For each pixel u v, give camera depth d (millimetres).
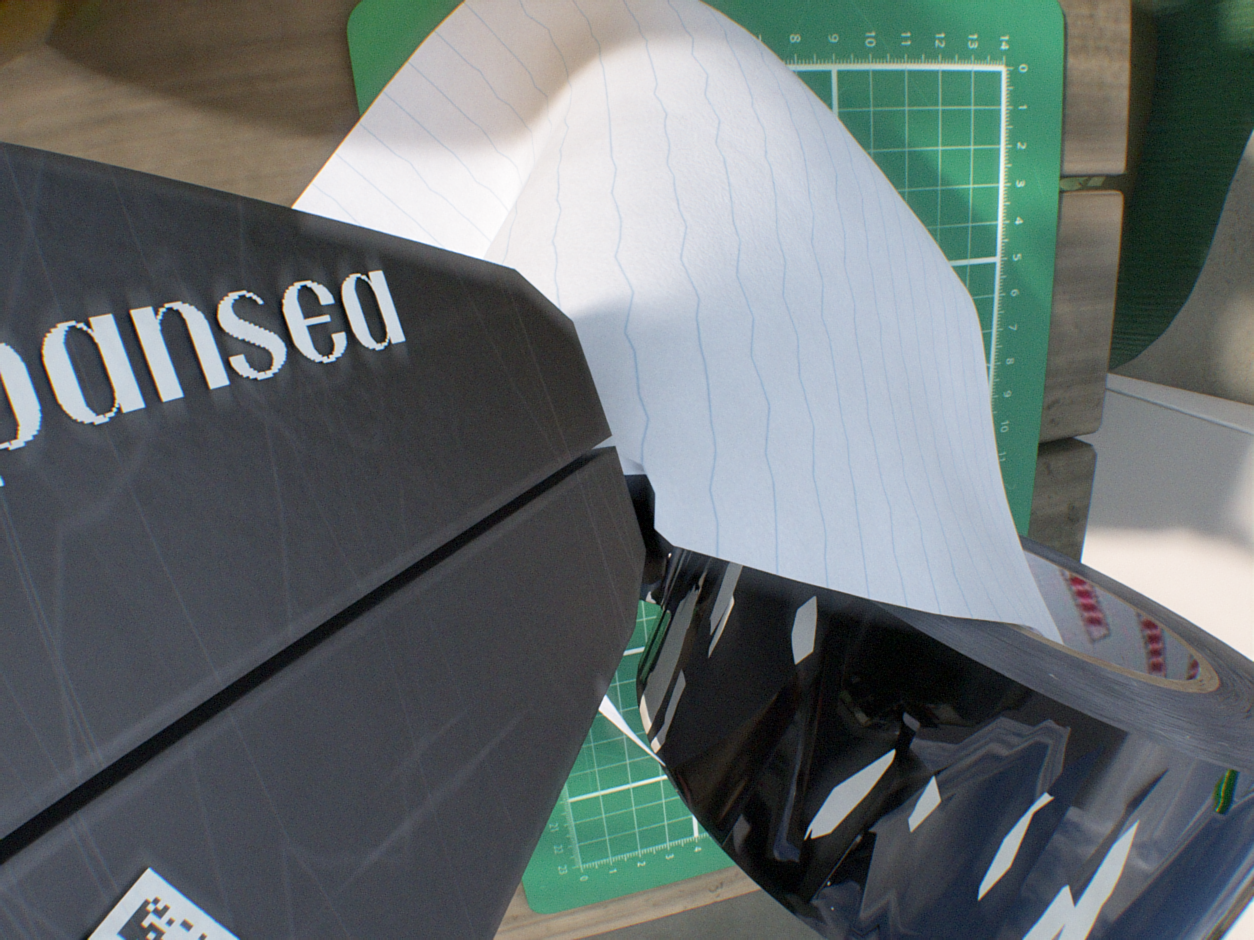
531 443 51
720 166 99
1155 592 724
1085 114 186
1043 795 85
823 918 99
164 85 135
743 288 89
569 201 94
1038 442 220
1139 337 622
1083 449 227
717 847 242
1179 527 704
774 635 107
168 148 140
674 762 122
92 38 128
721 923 1397
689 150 100
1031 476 220
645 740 218
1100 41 180
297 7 137
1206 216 594
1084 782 83
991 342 200
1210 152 588
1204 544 674
